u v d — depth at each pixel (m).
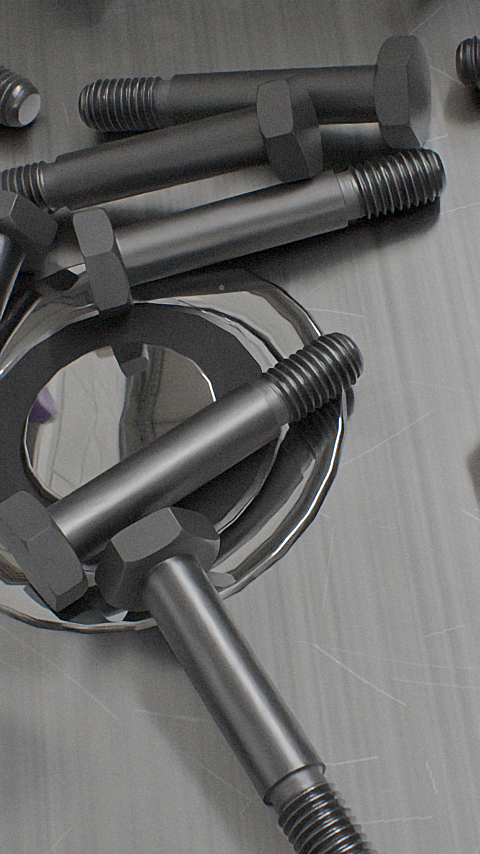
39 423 0.397
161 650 0.367
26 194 0.420
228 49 0.449
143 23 0.459
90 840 0.348
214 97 0.424
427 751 0.346
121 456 0.388
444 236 0.408
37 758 0.359
